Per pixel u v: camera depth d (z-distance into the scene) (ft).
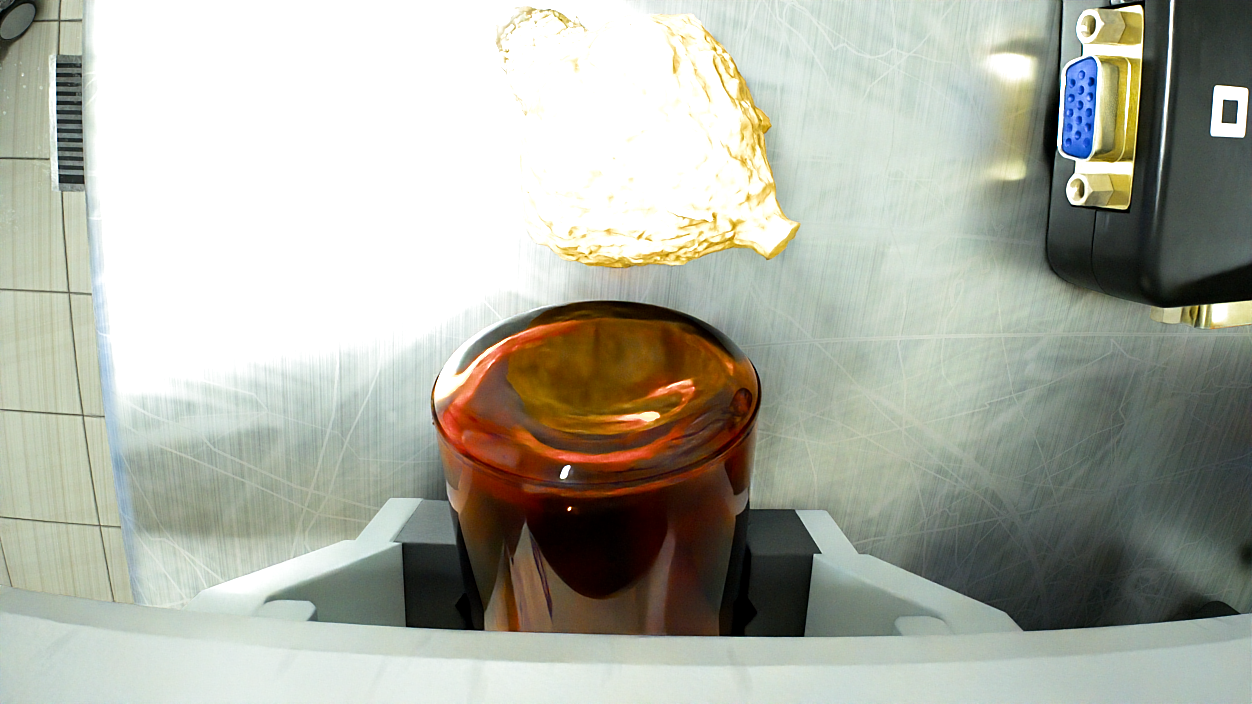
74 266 3.111
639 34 0.236
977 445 0.421
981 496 0.433
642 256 0.279
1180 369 0.435
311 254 0.325
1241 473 0.475
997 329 0.400
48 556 3.473
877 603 0.259
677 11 0.323
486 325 0.349
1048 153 0.375
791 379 0.386
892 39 0.343
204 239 0.314
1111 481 0.450
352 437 0.353
